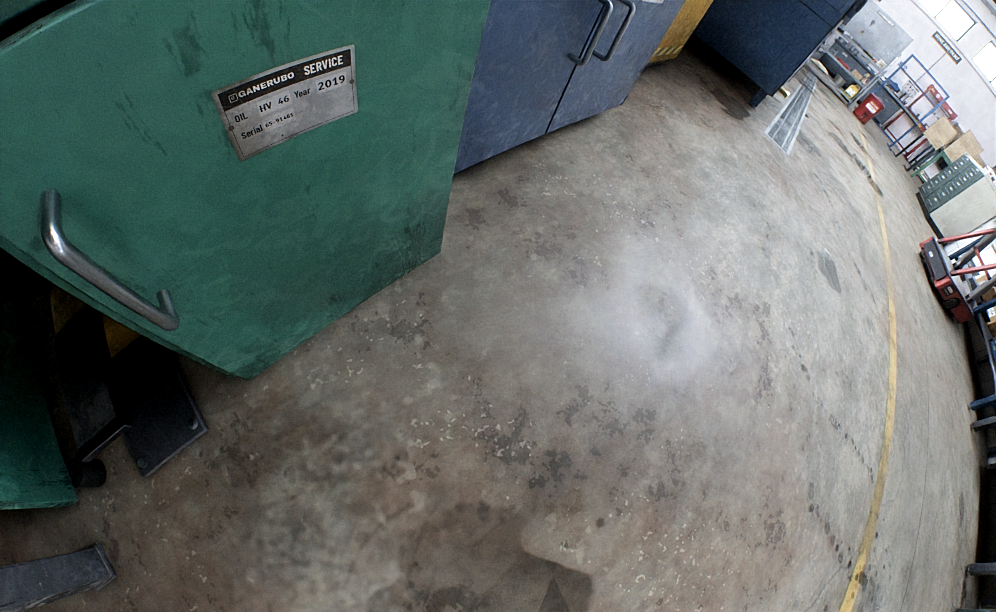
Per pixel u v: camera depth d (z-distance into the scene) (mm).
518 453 488
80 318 249
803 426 665
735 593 441
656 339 654
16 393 179
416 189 356
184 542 277
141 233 143
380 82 212
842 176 1692
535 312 607
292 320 359
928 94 4343
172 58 98
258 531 327
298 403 428
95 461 257
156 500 287
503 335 571
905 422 824
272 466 376
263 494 354
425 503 418
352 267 379
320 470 396
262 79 146
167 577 241
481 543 410
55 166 77
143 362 353
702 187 963
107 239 123
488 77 459
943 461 825
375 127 244
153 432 319
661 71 1343
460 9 203
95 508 234
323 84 180
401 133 271
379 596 336
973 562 614
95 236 115
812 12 1058
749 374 685
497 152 663
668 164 960
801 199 1218
